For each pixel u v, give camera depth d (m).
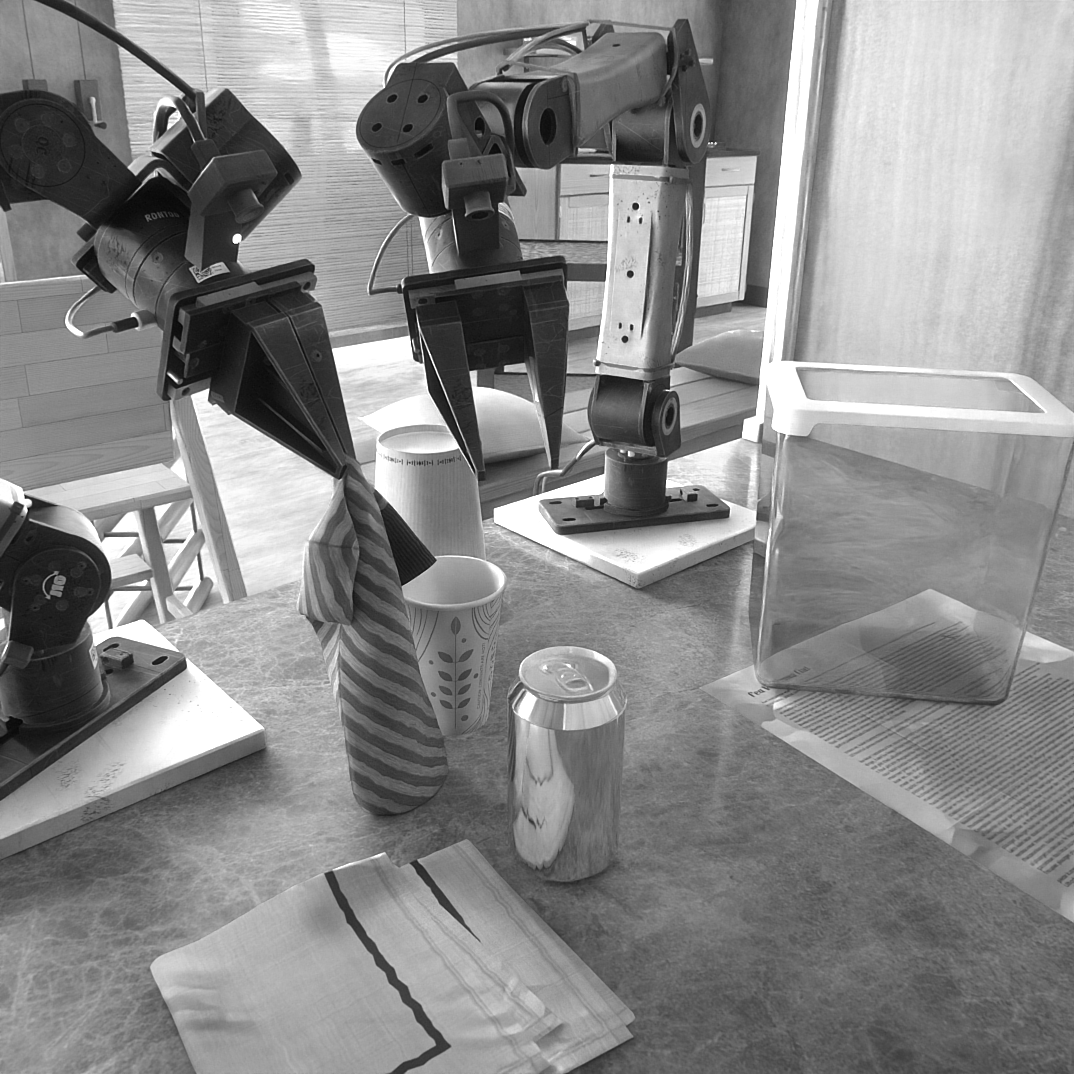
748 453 1.289
